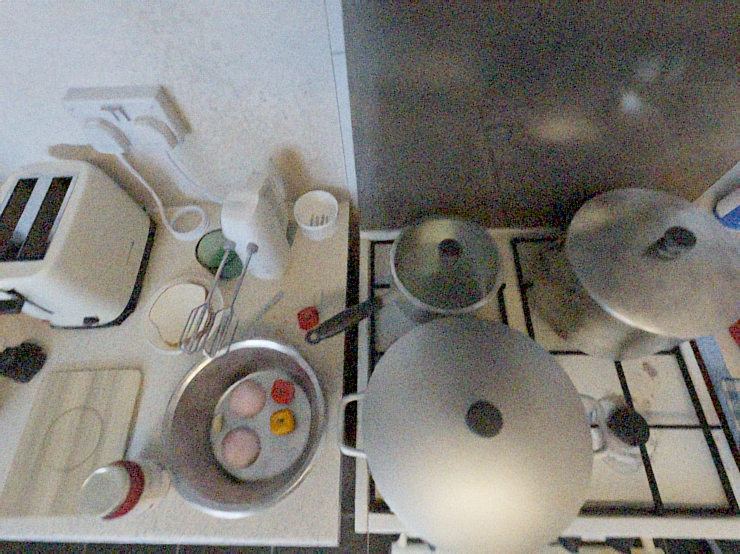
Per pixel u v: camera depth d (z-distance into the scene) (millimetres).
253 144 646
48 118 600
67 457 578
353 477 961
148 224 739
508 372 433
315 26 467
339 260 722
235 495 503
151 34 477
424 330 476
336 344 648
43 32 476
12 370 613
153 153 668
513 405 413
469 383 425
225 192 766
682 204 555
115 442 584
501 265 589
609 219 540
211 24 466
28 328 685
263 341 565
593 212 555
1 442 599
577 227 549
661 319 479
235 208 558
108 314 639
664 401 621
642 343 522
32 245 558
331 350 644
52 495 555
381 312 711
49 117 598
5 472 579
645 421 589
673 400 621
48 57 506
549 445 400
